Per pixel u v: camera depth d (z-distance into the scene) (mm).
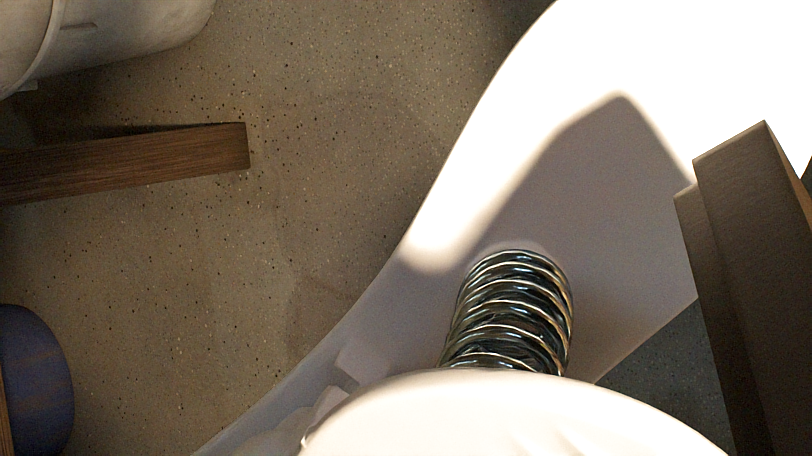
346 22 1547
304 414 115
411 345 121
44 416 1853
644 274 119
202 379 1746
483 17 1444
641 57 115
